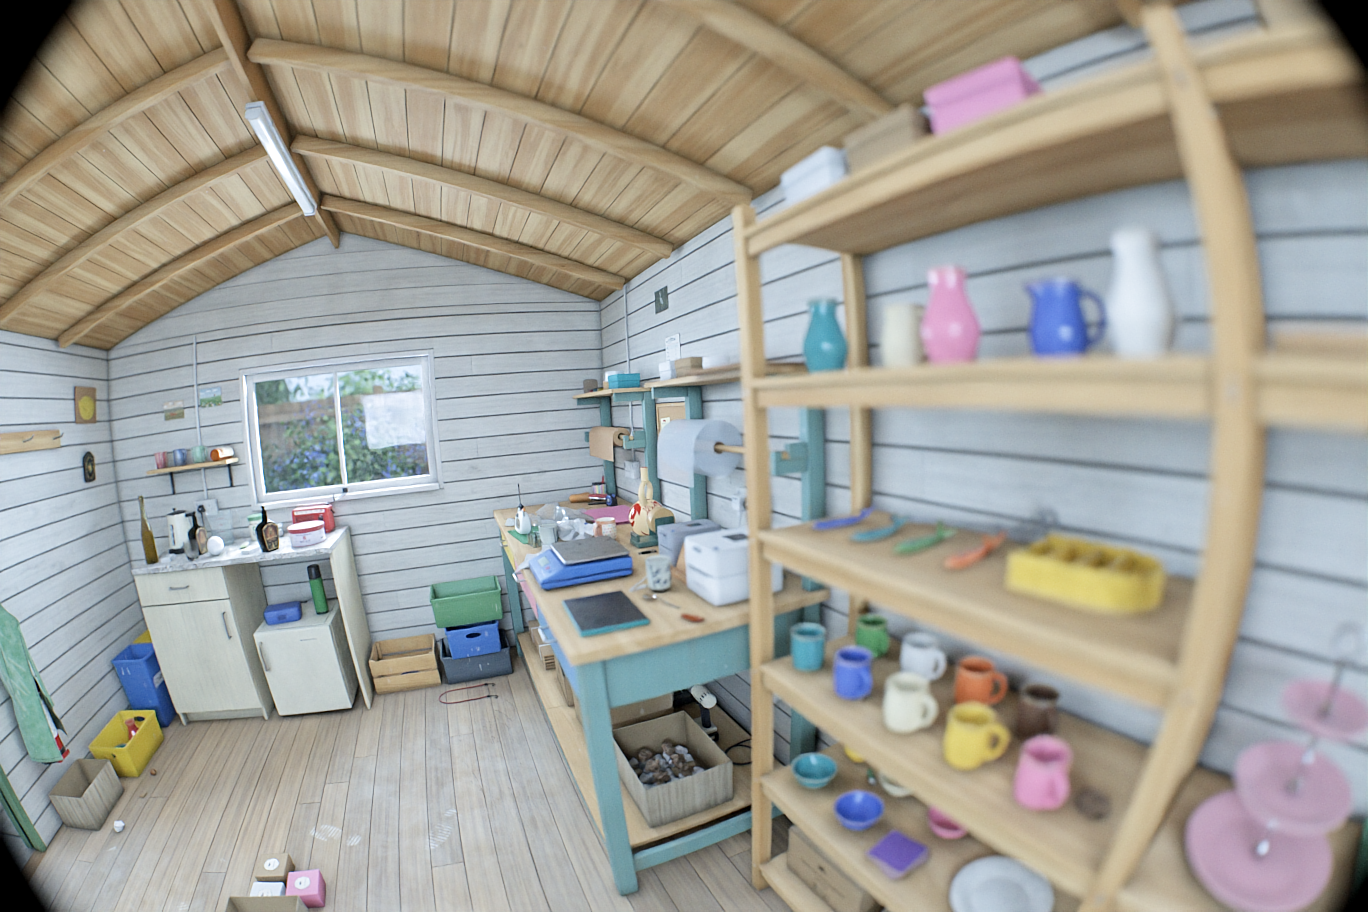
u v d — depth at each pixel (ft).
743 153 4.319
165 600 5.576
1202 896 1.005
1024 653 1.865
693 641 4.286
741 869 4.531
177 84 2.276
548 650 8.339
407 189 5.978
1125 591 1.722
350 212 6.413
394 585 8.992
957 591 2.266
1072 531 2.607
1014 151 1.608
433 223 7.046
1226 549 1.091
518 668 9.248
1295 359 0.828
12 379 3.056
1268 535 1.520
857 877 2.891
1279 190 1.178
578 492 10.519
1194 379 1.172
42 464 3.846
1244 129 1.024
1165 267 1.871
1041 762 2.066
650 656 4.120
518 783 5.970
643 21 2.793
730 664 4.482
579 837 5.046
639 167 4.916
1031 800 1.902
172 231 4.435
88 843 2.480
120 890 2.197
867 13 2.331
